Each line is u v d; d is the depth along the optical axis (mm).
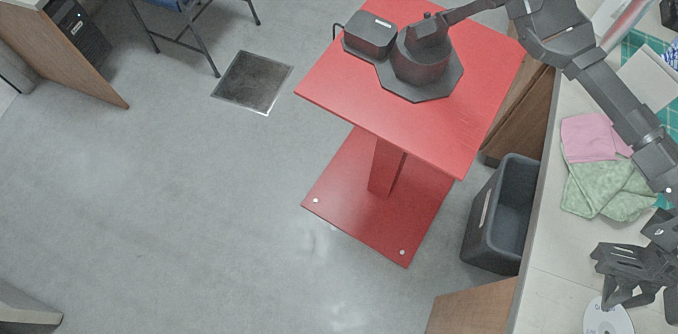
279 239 1571
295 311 1456
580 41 448
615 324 484
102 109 1838
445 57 772
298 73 1915
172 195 1651
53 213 1615
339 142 1755
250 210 1623
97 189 1663
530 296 627
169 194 1653
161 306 1460
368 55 866
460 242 1563
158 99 1858
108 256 1539
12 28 1420
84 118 1818
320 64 867
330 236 1575
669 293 369
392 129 797
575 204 688
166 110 1831
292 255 1544
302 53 1968
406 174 1675
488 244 1159
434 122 804
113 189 1663
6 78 1758
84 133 1783
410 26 731
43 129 1796
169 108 1835
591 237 667
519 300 626
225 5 2116
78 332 1409
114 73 1930
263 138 1765
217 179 1681
